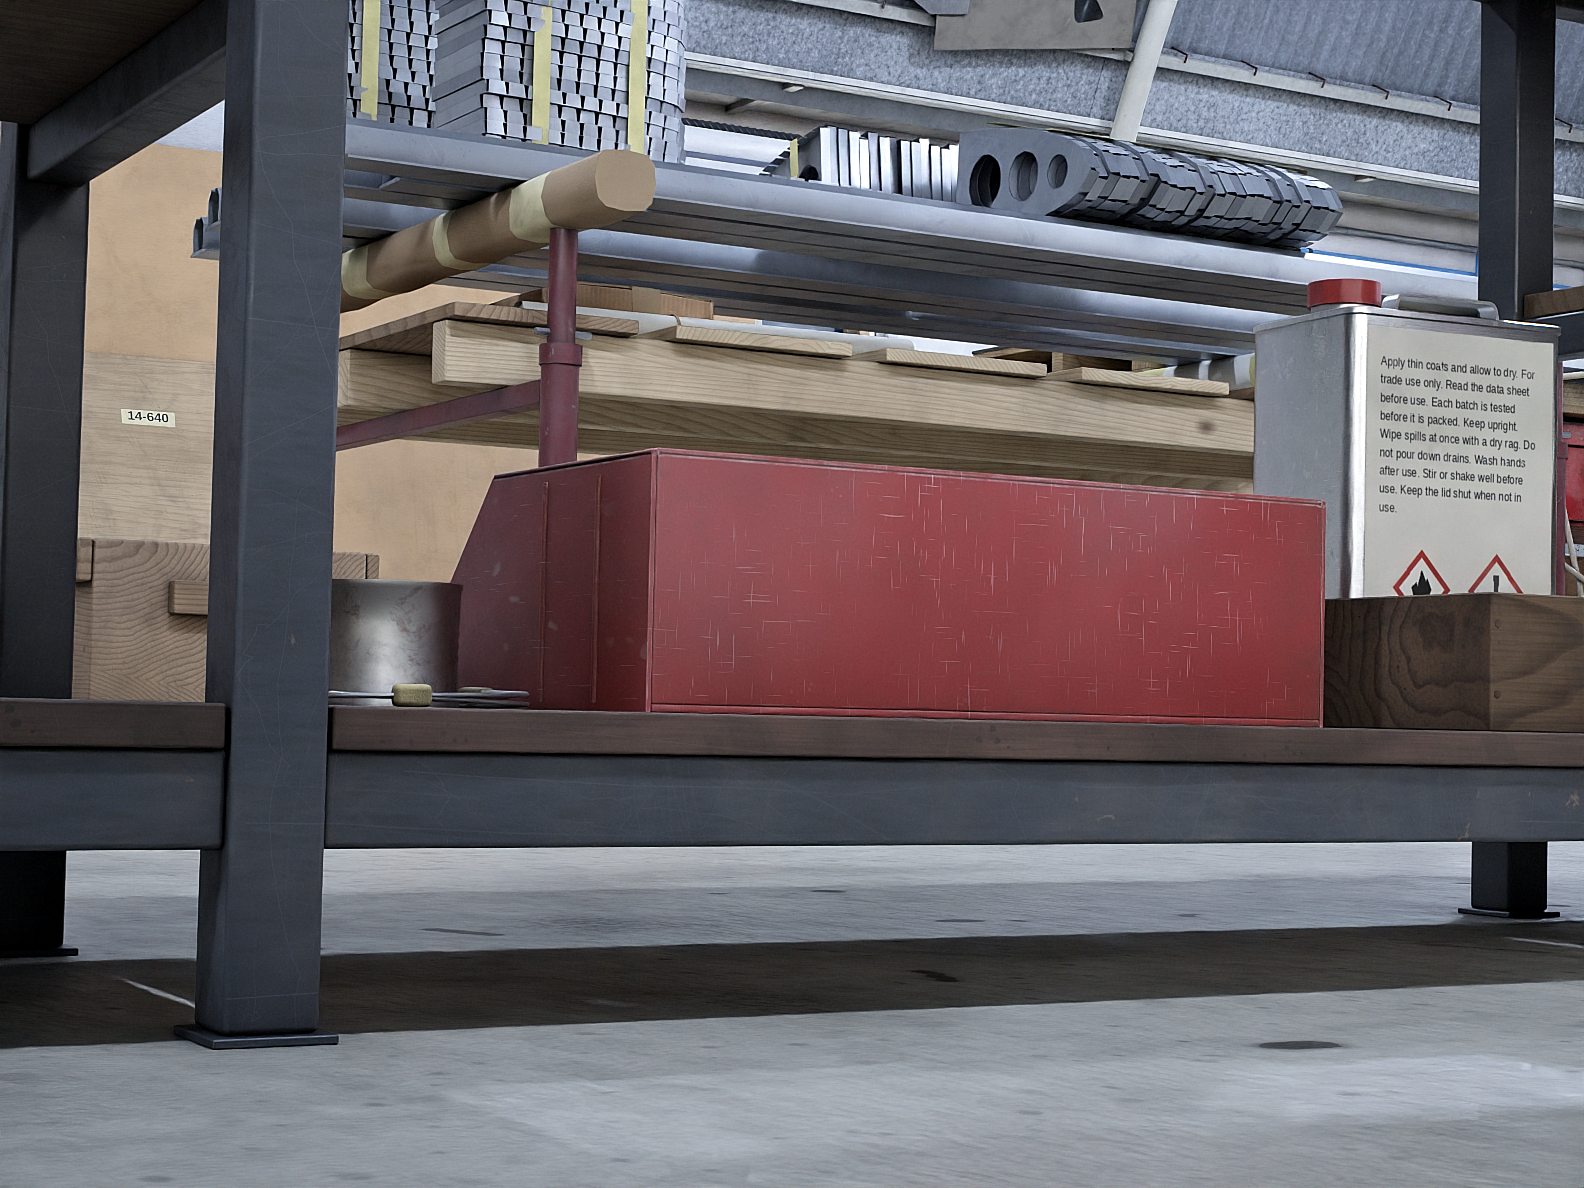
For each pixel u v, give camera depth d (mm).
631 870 2235
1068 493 1375
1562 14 1996
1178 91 9133
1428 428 1679
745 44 8318
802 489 1294
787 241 3715
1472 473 1693
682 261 3937
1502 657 1418
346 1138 825
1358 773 1338
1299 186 3927
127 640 2719
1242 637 1431
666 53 3595
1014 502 1358
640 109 3524
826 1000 1254
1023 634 1358
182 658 2750
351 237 3756
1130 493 1395
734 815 1157
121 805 1021
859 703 1308
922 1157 814
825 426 4009
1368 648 1503
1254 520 1437
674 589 1257
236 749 1040
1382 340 1666
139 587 2727
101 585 2706
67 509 1398
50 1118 851
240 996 1038
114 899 1782
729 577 1273
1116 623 1388
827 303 4332
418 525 6142
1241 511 1433
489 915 1719
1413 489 1672
